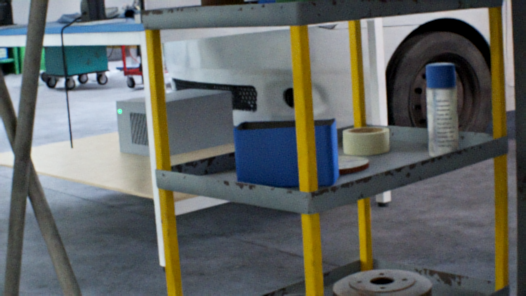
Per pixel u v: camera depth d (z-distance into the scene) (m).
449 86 1.978
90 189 4.360
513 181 3.934
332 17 1.617
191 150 3.817
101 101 8.008
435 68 1.974
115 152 3.917
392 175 1.760
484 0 1.933
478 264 2.842
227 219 3.632
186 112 3.785
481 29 4.351
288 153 1.819
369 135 2.103
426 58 4.197
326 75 4.074
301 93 1.588
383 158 2.061
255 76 4.256
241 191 1.733
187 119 3.792
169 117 3.731
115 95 8.410
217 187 1.780
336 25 4.024
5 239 3.519
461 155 1.911
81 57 9.268
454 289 2.196
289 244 3.226
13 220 1.497
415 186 3.978
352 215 3.564
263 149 1.826
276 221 3.553
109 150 3.978
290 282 2.810
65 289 1.468
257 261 3.050
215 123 3.889
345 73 4.069
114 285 2.882
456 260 2.902
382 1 1.705
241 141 1.831
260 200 1.700
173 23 1.796
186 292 2.777
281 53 4.135
